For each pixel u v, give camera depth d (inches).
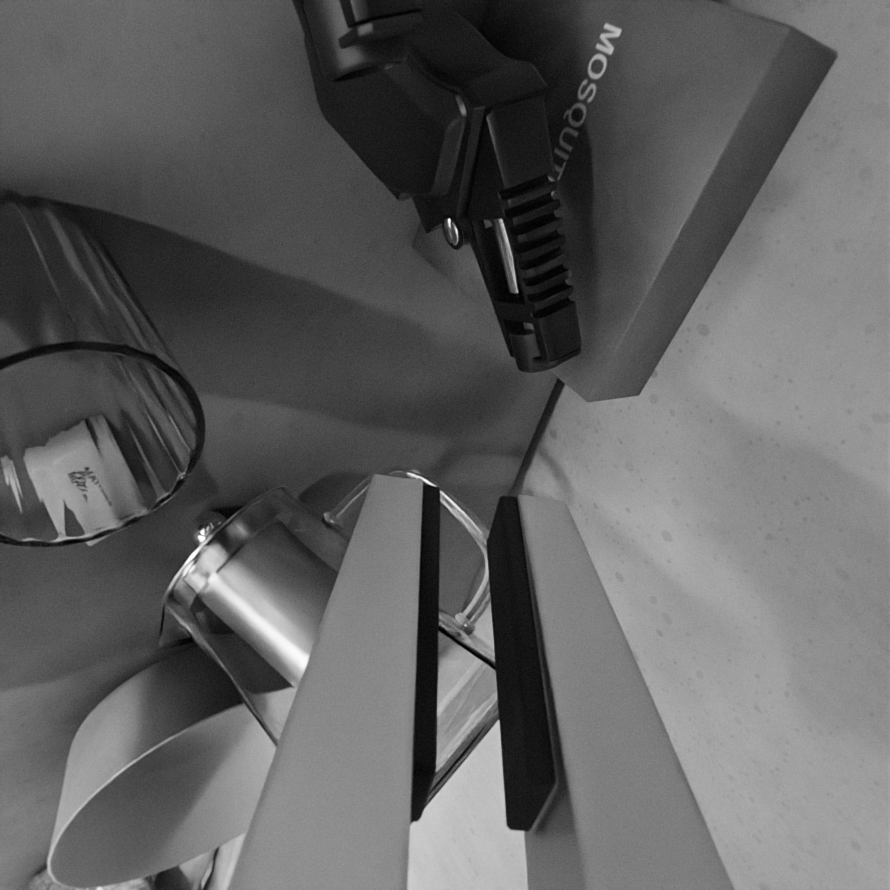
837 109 12.29
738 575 16.22
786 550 15.08
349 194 11.03
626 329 9.11
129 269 9.80
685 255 8.68
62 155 8.36
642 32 8.28
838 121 12.32
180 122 8.89
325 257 11.55
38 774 16.61
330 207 10.99
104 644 14.85
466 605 26.34
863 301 12.67
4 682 13.84
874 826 14.79
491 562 2.83
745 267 14.41
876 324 12.58
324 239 11.31
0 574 12.01
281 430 13.63
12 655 13.47
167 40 8.19
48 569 12.58
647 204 8.59
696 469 16.51
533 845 1.98
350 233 11.52
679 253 8.58
